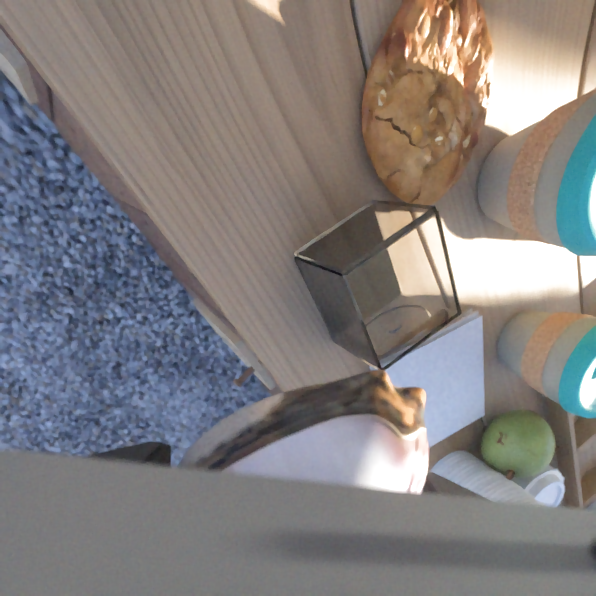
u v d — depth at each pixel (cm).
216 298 31.0
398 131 28.6
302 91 27.4
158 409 120.5
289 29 26.0
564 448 59.5
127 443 120.8
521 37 32.8
